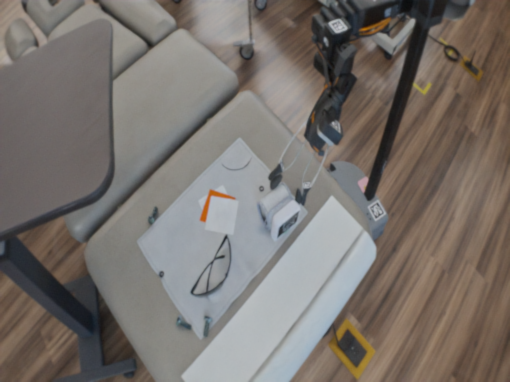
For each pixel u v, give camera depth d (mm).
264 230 872
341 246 846
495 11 2394
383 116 1817
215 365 726
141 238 866
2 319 1324
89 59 625
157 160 1012
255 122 1030
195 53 1180
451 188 1606
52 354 1272
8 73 634
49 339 1301
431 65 2016
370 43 2095
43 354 1268
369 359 1267
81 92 583
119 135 1022
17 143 537
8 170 510
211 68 1141
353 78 735
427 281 1400
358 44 2087
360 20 728
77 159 514
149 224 885
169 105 1070
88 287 1323
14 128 554
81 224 900
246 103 1066
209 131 1020
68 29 1311
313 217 886
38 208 474
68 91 587
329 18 704
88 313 1234
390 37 2130
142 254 848
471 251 1449
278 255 842
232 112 1051
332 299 796
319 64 752
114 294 804
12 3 2664
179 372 723
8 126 558
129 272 827
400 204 1574
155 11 1309
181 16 2254
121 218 897
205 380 712
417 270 1425
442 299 1358
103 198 932
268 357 734
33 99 586
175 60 1165
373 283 1410
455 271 1411
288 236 864
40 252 1489
